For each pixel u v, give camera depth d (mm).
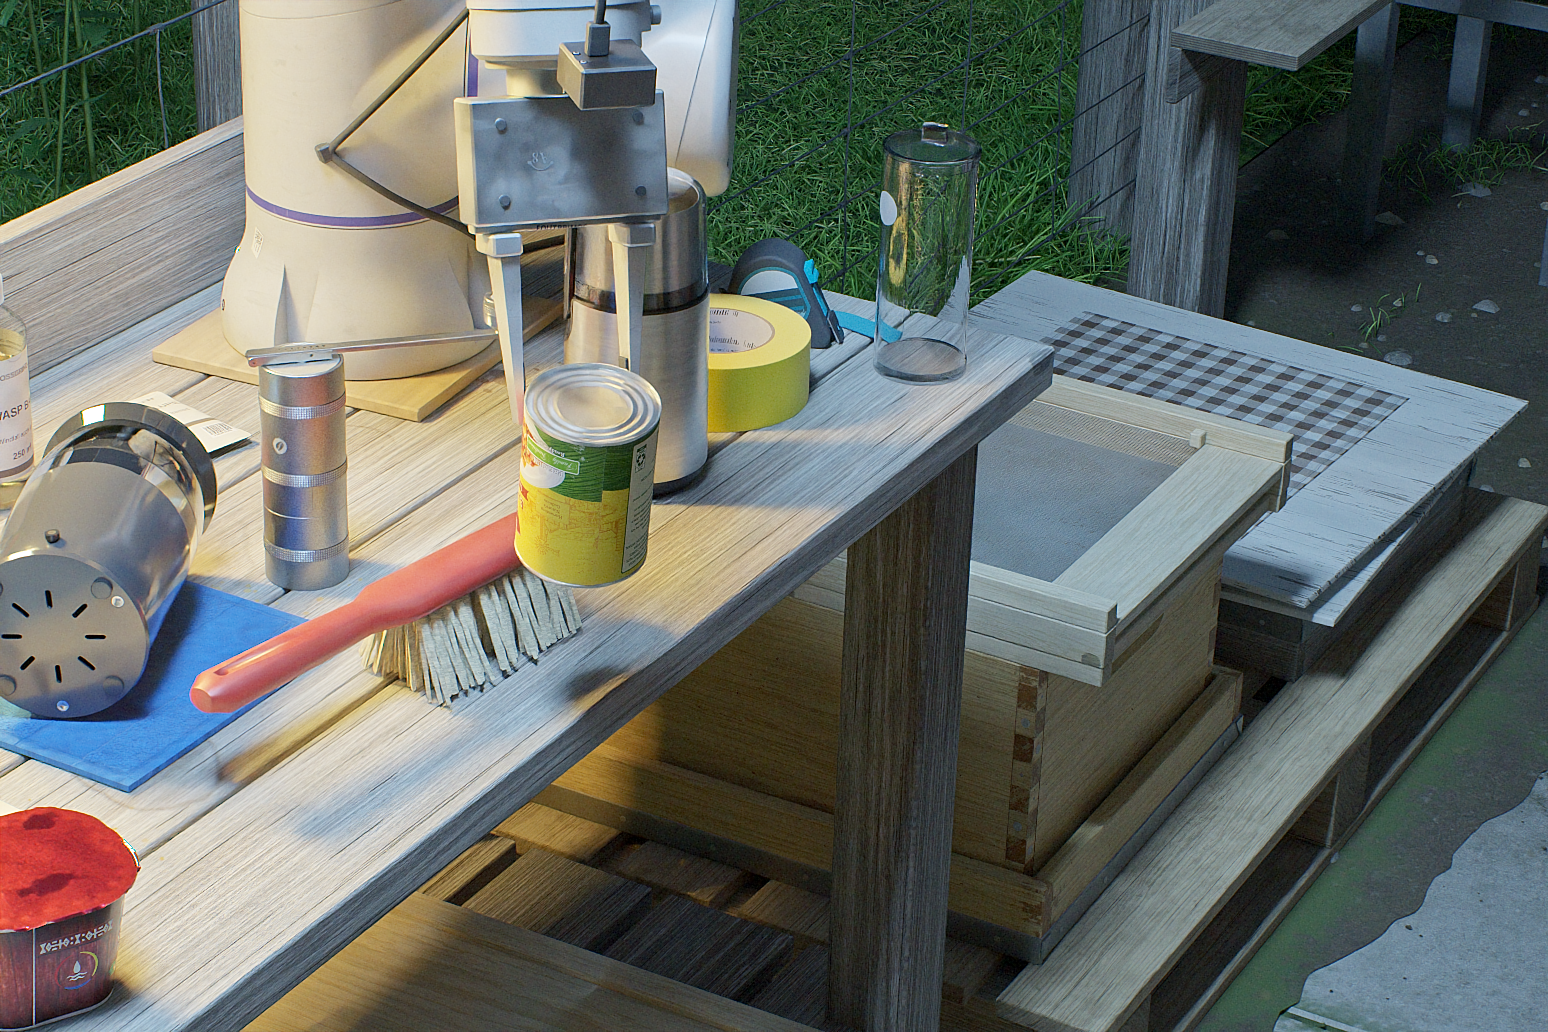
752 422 2390
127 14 5511
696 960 2791
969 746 2989
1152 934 3068
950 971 3005
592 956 2698
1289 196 5067
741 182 4948
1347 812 3436
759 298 2506
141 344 2486
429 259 2419
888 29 5659
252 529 2231
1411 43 5715
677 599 2166
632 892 2877
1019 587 2901
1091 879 3089
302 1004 2638
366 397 2394
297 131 2363
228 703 1910
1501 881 3410
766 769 3112
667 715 3146
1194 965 3224
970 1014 3017
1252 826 3238
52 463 2061
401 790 1949
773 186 5013
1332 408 3765
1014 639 2923
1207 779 3312
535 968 2692
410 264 2411
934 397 2452
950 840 2677
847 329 2555
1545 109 5447
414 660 2040
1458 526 3820
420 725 2015
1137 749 3198
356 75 2338
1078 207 4839
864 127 5249
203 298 2564
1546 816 3524
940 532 2509
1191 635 3252
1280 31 4098
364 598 2004
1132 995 2982
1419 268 4835
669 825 3158
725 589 2180
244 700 1917
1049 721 2973
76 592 1956
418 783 1957
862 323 2547
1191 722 3257
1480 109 5253
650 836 3175
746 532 2252
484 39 1892
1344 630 3581
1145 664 3158
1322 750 3369
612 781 3173
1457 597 3668
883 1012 2692
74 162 4973
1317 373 3847
